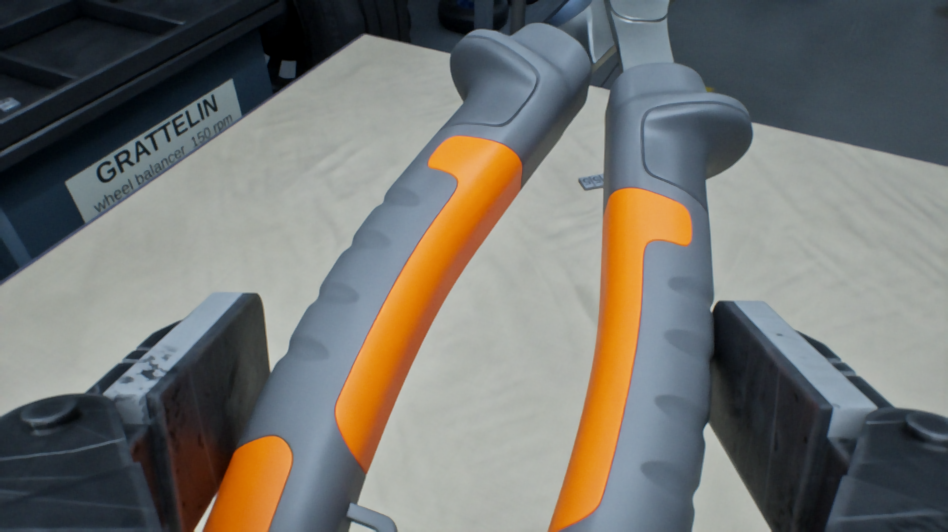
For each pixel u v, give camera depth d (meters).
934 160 2.192
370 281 0.106
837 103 2.462
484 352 0.542
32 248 0.798
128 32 0.914
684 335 0.105
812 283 0.604
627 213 0.117
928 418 0.070
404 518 0.438
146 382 0.080
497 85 0.128
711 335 0.109
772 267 0.619
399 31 1.177
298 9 1.095
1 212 0.752
